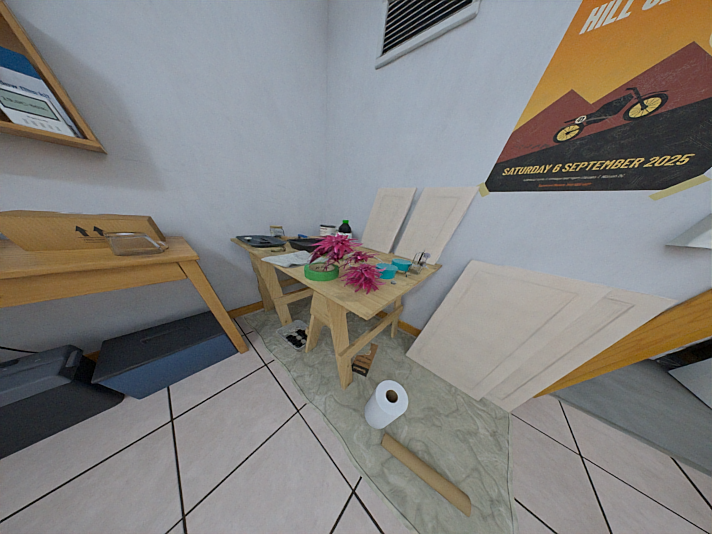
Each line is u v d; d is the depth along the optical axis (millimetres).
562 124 427
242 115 639
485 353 672
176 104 522
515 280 588
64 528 356
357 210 980
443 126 579
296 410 611
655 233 405
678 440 654
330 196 1078
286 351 855
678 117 338
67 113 410
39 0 344
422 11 502
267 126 709
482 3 431
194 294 833
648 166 378
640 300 446
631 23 331
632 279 454
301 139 828
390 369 820
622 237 438
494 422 643
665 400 822
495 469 517
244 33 547
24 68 346
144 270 417
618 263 458
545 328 554
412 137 652
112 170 500
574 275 521
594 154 415
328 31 692
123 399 582
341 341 561
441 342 778
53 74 356
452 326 739
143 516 379
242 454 489
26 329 532
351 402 656
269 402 626
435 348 800
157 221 618
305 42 662
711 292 383
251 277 1013
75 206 486
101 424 518
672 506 483
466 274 678
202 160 622
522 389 639
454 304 724
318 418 595
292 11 597
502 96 471
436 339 792
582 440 618
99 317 635
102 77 425
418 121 619
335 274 440
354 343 623
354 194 947
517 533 411
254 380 698
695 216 367
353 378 753
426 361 841
